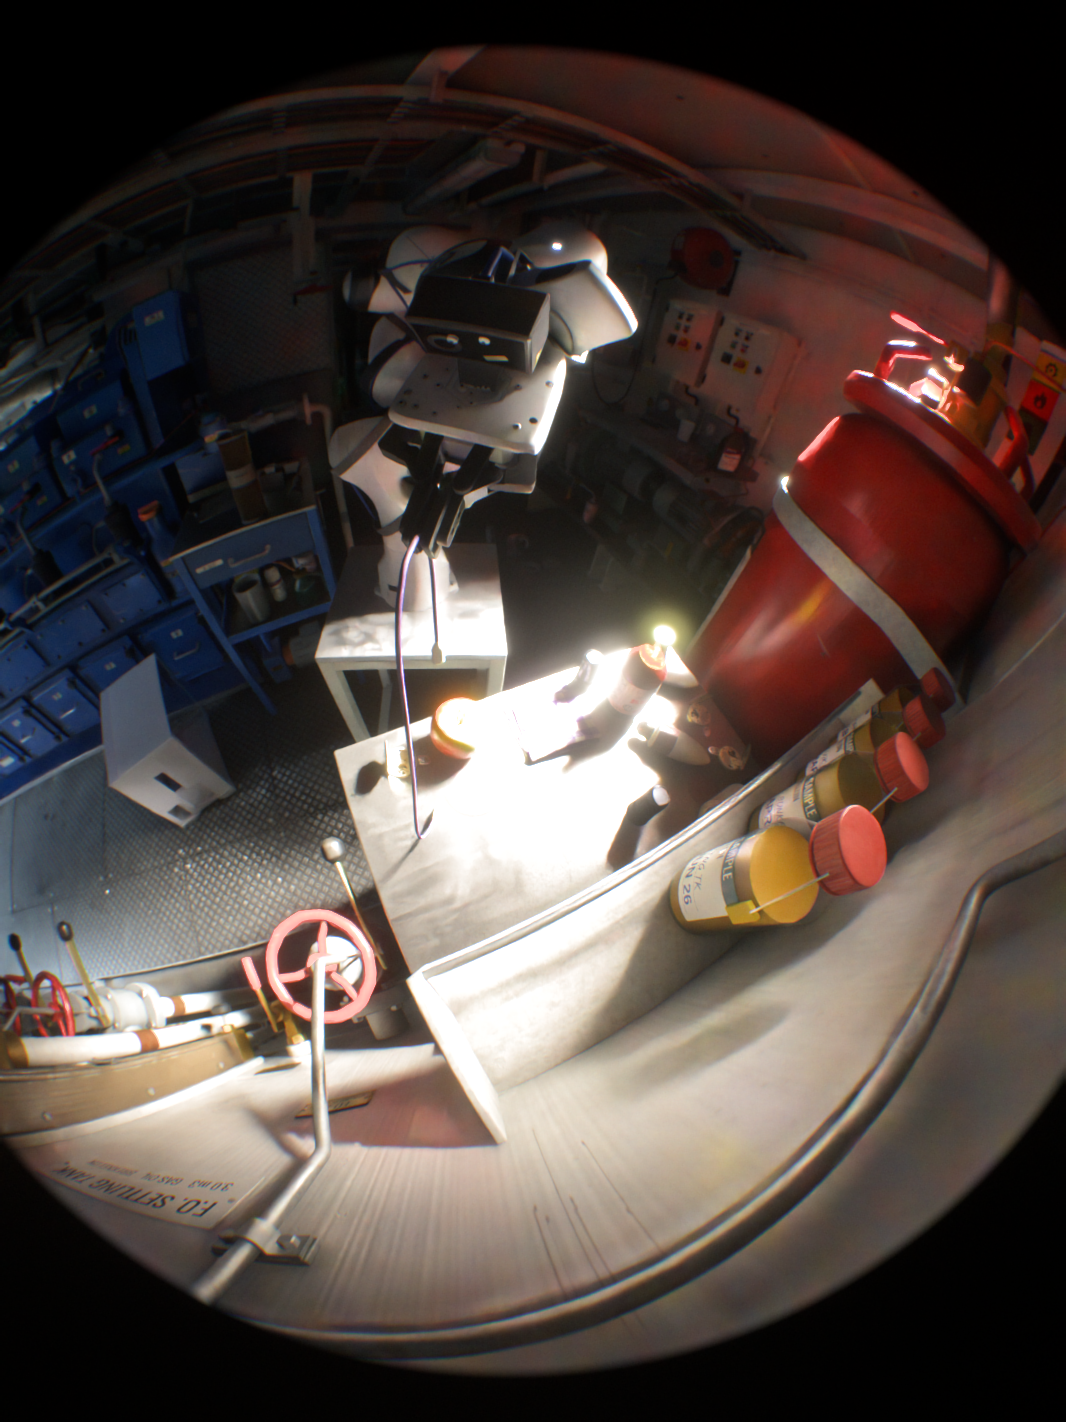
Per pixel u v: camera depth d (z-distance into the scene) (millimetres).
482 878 439
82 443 493
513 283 156
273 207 562
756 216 372
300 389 1889
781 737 568
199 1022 412
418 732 536
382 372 452
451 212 1037
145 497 809
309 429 2185
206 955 929
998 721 141
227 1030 383
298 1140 131
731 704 623
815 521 373
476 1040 191
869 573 324
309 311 1439
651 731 538
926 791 190
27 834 885
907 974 73
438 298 115
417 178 618
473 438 192
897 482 247
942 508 212
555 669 1760
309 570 1285
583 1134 100
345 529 1380
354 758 504
